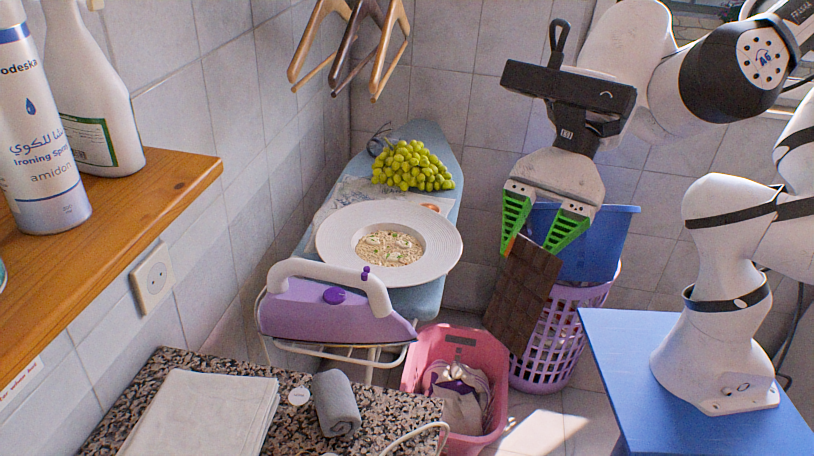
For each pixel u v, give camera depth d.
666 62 0.604
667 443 0.857
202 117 0.875
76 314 0.386
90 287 0.396
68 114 0.478
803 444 0.873
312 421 0.753
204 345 1.011
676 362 0.929
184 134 0.830
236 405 0.734
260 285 1.248
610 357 1.004
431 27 1.609
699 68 0.533
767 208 0.746
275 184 1.242
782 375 0.981
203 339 1.003
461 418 1.602
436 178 1.336
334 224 1.125
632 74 0.587
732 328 0.841
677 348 0.926
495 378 1.752
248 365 0.827
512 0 1.527
